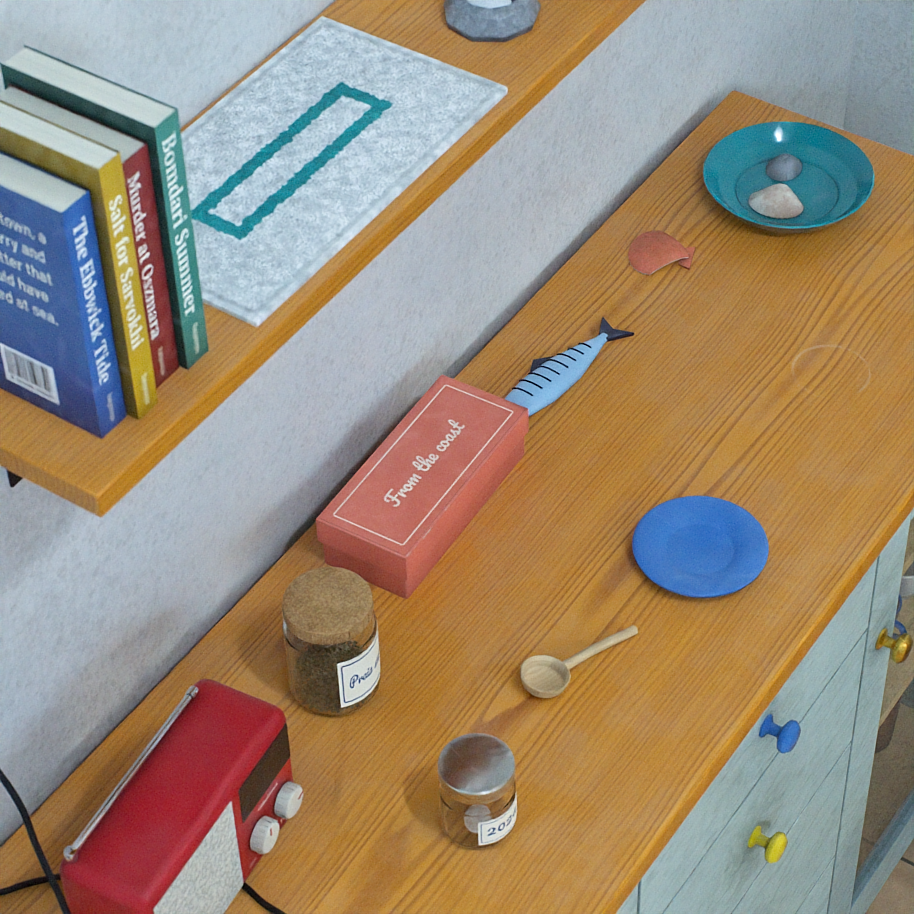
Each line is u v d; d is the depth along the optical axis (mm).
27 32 1529
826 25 2727
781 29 2616
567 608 2005
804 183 2390
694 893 2061
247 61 1755
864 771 2430
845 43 2801
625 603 2007
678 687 1941
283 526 2078
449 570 2040
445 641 1983
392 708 1934
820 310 2263
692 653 1966
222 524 1986
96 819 1696
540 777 1880
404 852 1833
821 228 2323
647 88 2375
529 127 2187
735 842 2111
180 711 1765
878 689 2346
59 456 1477
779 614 1994
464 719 1924
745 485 2102
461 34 1782
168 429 1492
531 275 2312
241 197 1648
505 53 1766
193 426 1515
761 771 2094
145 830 1696
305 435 2049
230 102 1726
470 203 2145
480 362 2225
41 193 1377
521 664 1963
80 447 1482
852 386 2187
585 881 1809
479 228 2179
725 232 2349
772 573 2027
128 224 1407
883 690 2366
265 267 1594
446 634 1989
